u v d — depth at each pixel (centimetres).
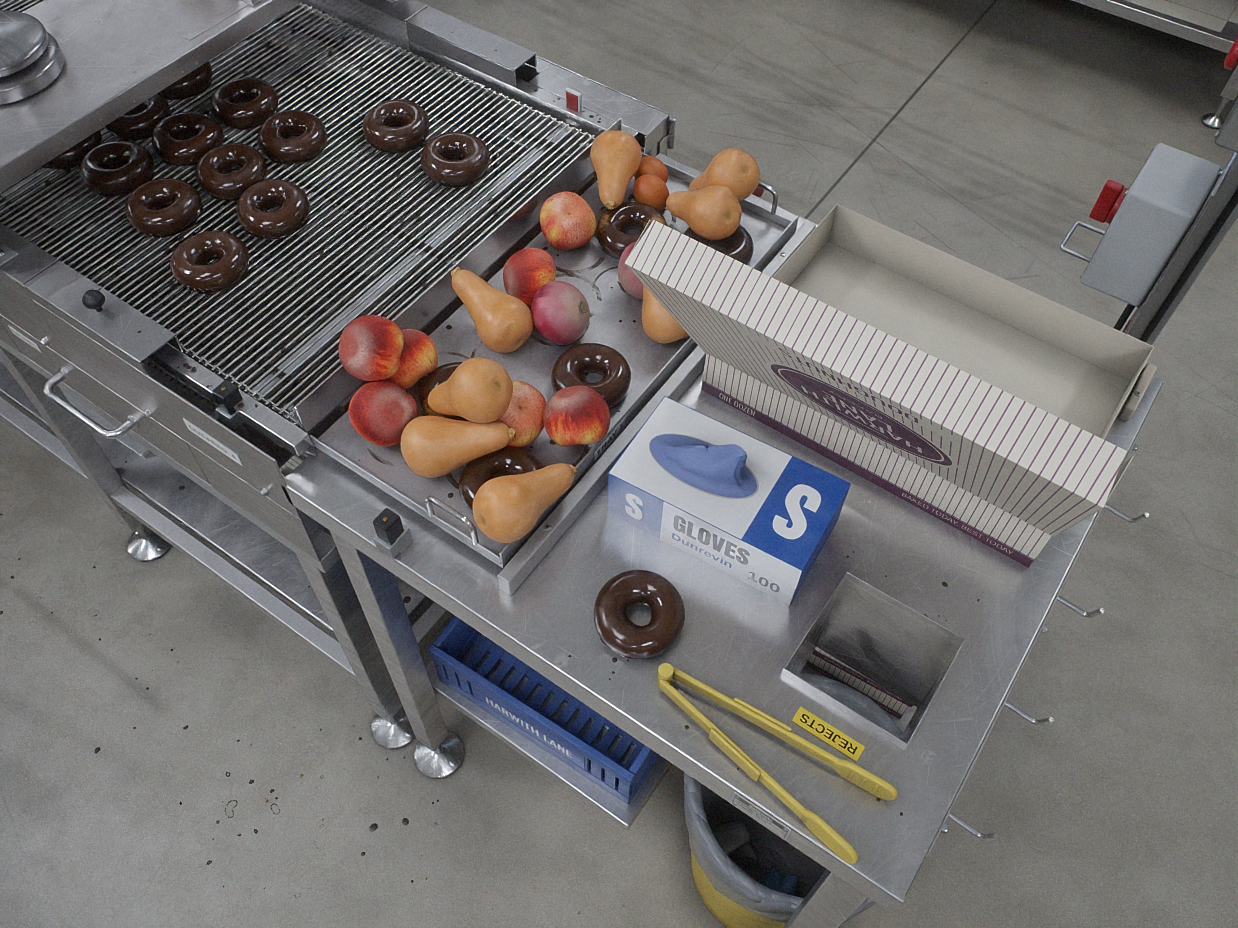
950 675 100.4
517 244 131.5
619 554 108.0
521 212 128.5
